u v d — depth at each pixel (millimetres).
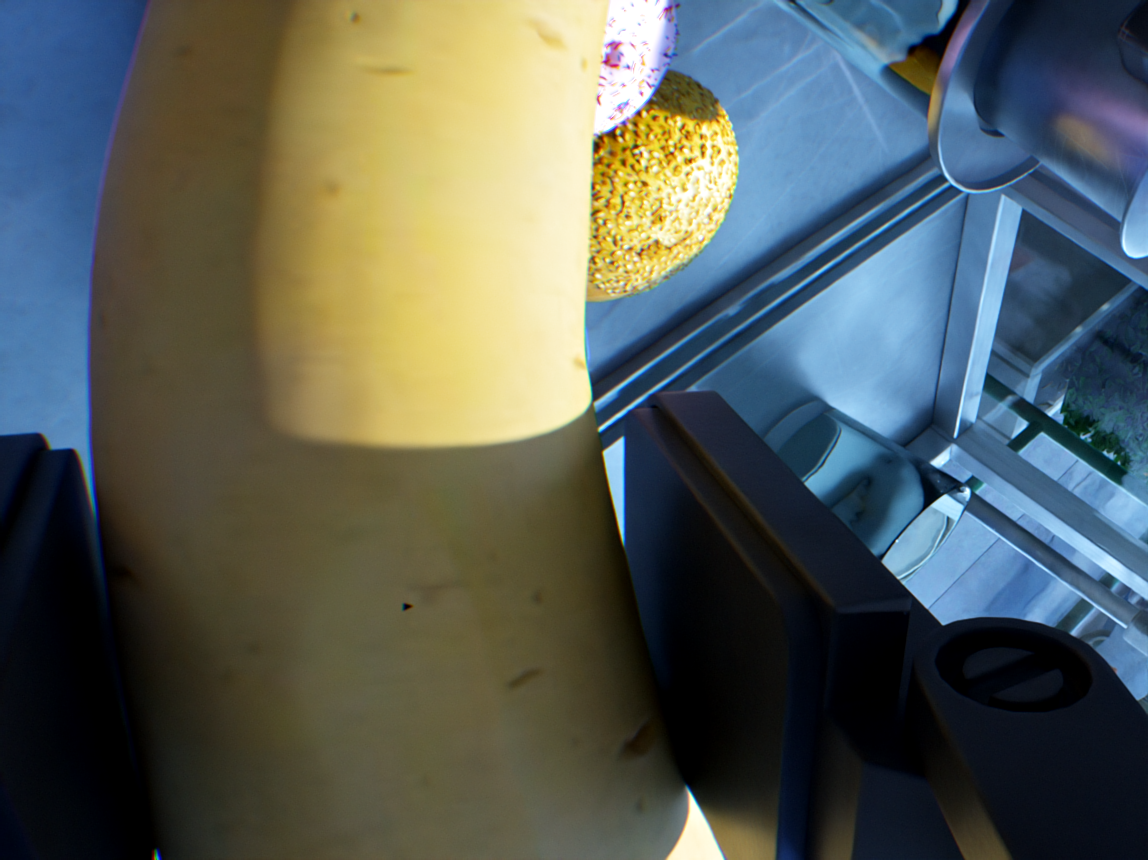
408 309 64
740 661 73
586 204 79
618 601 81
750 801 76
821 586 65
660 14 216
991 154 309
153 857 69
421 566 65
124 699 66
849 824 67
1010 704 64
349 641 63
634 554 93
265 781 63
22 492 59
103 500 62
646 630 93
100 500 62
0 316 183
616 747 78
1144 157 259
